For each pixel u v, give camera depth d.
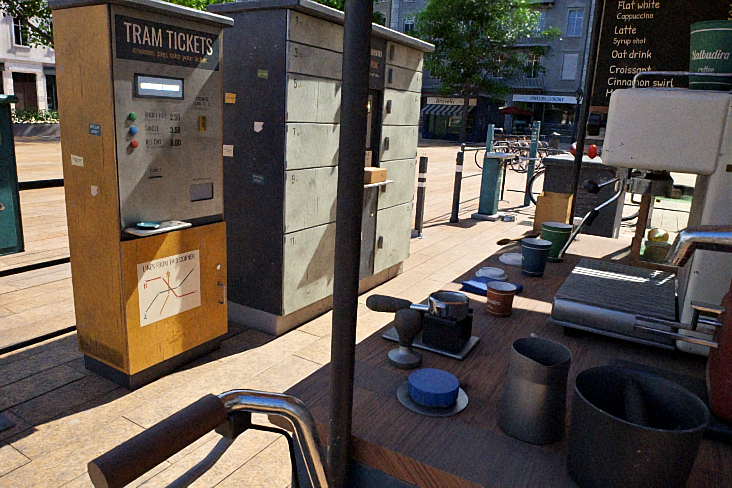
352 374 0.612
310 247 3.161
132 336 2.330
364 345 0.912
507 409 0.672
